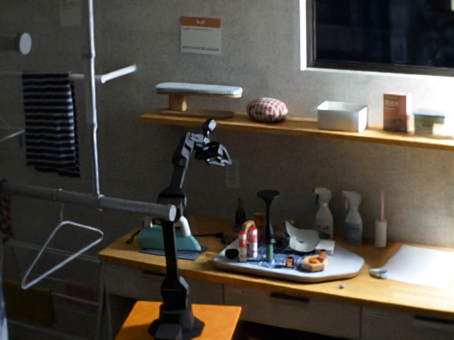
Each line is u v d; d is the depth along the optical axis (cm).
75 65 414.1
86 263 438.9
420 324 297.9
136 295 355.7
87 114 210.1
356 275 326.9
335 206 368.8
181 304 301.1
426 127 328.0
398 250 349.1
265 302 328.1
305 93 363.4
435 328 298.5
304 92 363.5
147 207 208.1
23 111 435.8
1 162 450.8
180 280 298.7
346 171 362.9
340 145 361.5
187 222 391.2
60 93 384.5
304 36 362.6
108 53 403.8
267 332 364.5
